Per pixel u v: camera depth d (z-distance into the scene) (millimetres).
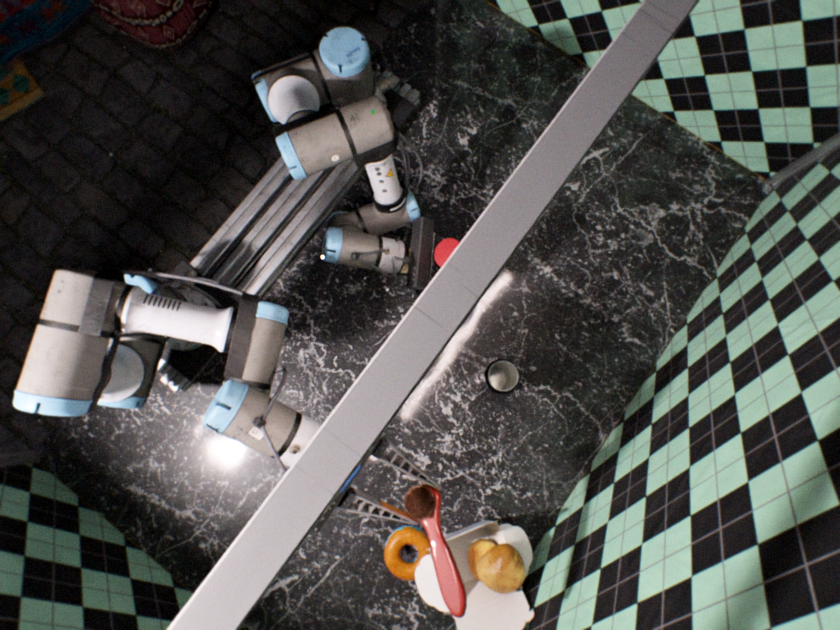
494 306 1056
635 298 1061
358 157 773
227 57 2002
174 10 1817
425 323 342
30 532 817
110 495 985
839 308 608
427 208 1094
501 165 1112
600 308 1057
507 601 854
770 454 550
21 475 927
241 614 310
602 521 797
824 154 945
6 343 1797
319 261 1071
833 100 870
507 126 1129
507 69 1154
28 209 1886
